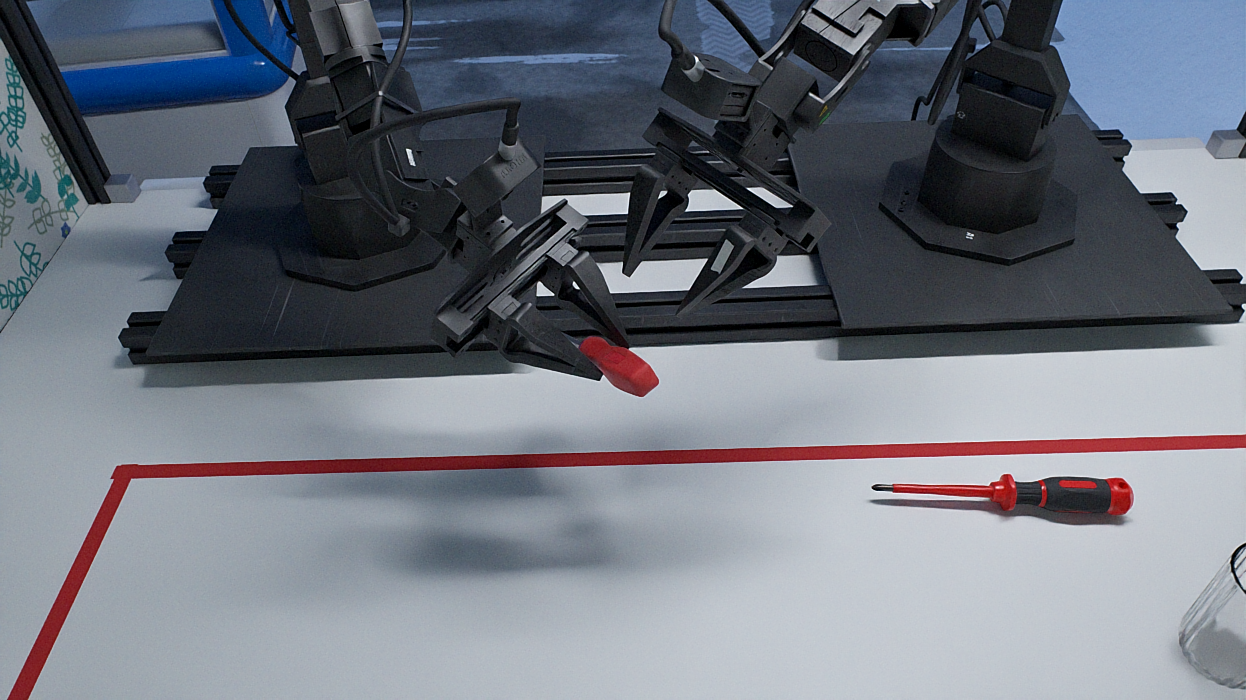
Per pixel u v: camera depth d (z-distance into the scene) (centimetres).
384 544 75.9
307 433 85.2
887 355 90.3
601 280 66.8
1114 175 103.9
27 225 102.4
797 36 61.7
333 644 69.4
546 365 65.6
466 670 67.5
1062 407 84.6
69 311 99.3
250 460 83.0
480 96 281.9
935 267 92.8
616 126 266.0
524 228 65.5
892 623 69.2
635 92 280.6
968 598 70.5
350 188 92.1
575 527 76.5
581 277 66.1
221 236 100.7
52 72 103.9
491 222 64.4
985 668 66.3
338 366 91.7
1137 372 87.5
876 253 94.8
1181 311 86.9
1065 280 90.7
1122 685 65.1
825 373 88.8
